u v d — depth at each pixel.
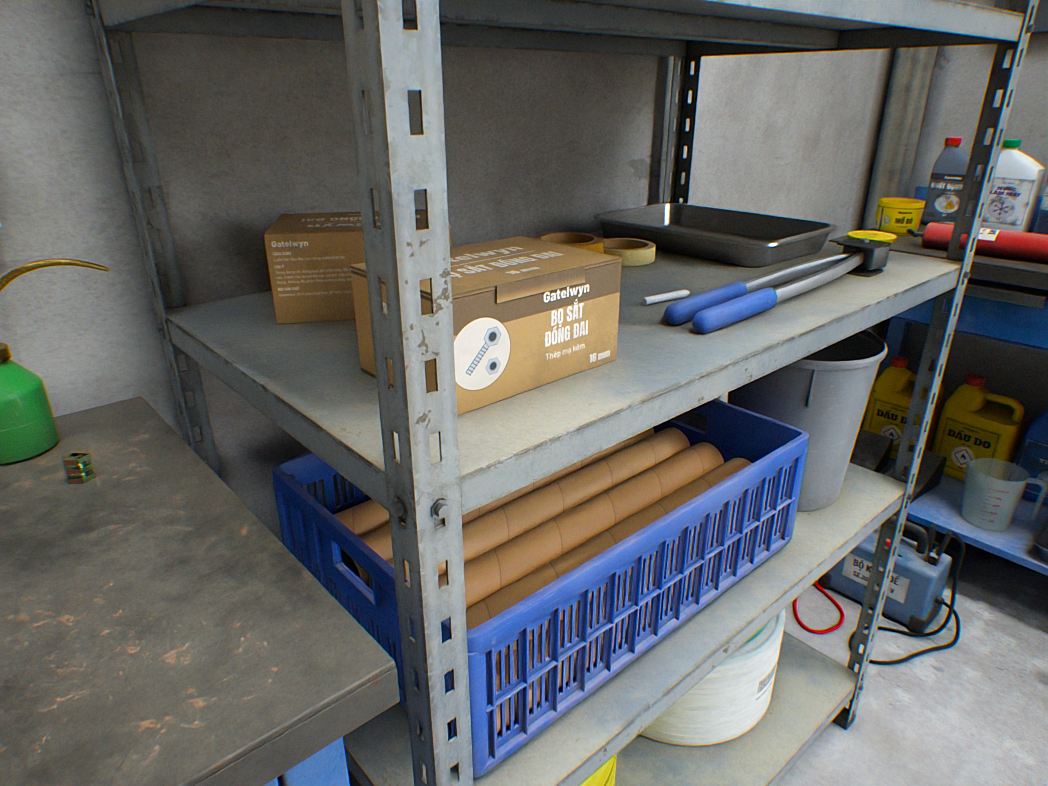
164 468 0.685
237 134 0.864
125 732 0.403
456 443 0.459
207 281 0.892
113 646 0.465
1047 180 1.696
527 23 0.706
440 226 0.399
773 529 0.983
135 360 0.863
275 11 0.819
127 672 0.444
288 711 0.416
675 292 0.867
